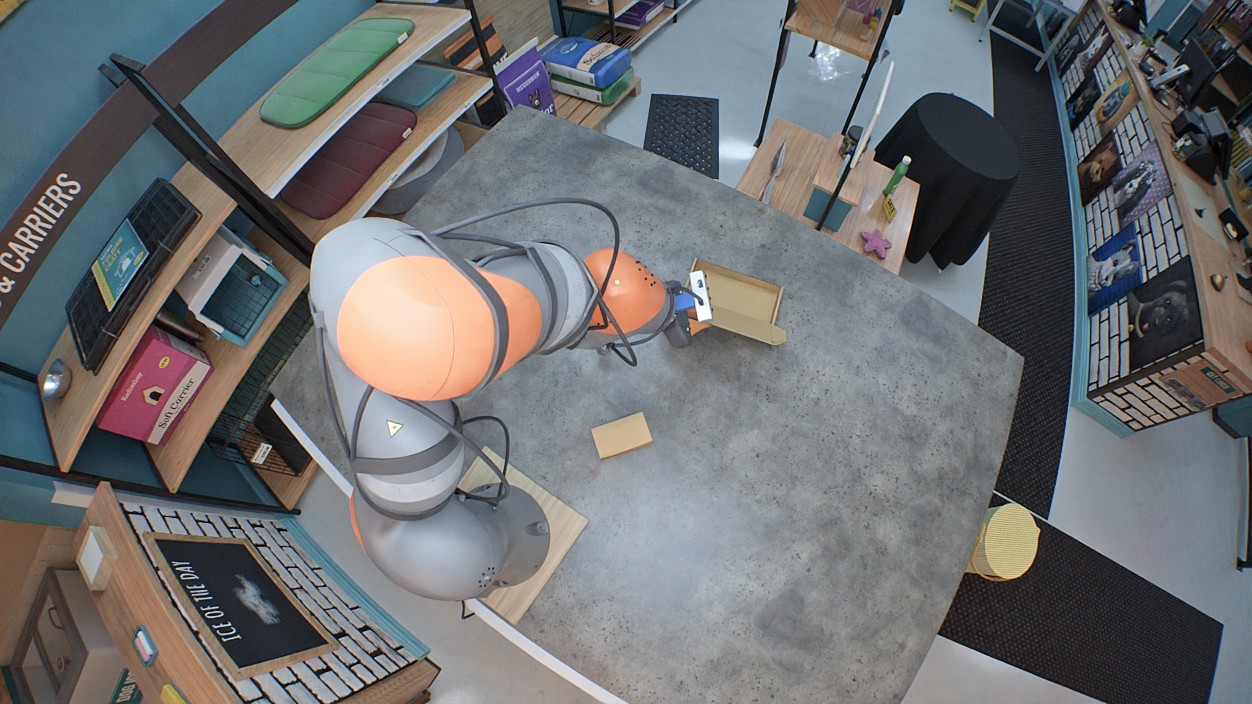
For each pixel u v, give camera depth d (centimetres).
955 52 306.3
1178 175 127.5
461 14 135.6
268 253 147.8
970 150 153.9
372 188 147.1
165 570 84.4
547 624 86.4
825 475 95.6
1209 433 154.4
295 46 134.5
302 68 128.6
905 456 95.3
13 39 46.8
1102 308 173.7
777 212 124.9
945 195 164.7
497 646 158.7
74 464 82.5
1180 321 113.0
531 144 141.6
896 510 90.5
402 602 166.6
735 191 128.6
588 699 148.4
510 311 37.6
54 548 97.2
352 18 149.4
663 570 90.1
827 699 74.6
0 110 51.5
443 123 158.3
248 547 130.4
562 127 144.0
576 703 147.8
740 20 319.3
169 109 102.1
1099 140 208.6
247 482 177.4
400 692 121.7
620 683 80.2
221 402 123.5
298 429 107.2
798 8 171.0
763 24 316.3
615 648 83.6
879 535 88.7
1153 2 260.8
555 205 130.1
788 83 281.2
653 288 69.4
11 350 74.6
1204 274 103.9
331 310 31.5
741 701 76.6
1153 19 271.1
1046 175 243.3
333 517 182.5
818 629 81.7
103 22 67.5
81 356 79.0
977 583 150.9
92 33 66.2
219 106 119.5
